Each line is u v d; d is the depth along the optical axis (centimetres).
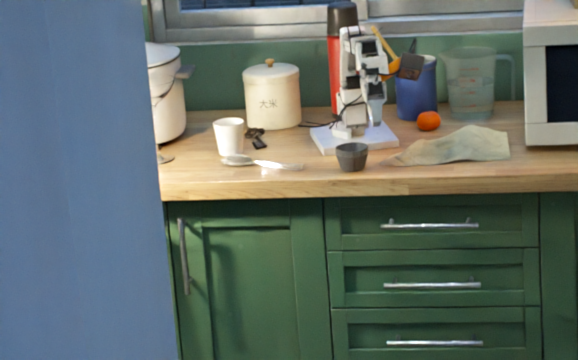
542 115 331.3
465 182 323.3
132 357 75.1
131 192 75.6
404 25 376.0
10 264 67.1
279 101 362.7
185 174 337.6
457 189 324.0
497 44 370.4
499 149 336.7
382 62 320.7
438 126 354.9
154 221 79.8
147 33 382.2
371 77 319.2
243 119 375.4
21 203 66.1
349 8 359.7
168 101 355.5
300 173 332.2
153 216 79.7
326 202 333.4
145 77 78.7
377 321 340.2
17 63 64.2
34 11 63.4
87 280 68.2
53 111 64.6
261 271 341.4
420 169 328.7
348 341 342.8
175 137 359.7
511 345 338.2
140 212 77.2
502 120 358.4
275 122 364.1
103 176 71.0
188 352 349.2
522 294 333.4
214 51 381.1
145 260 77.9
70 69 66.5
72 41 66.9
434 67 361.5
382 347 342.8
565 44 326.0
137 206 76.7
